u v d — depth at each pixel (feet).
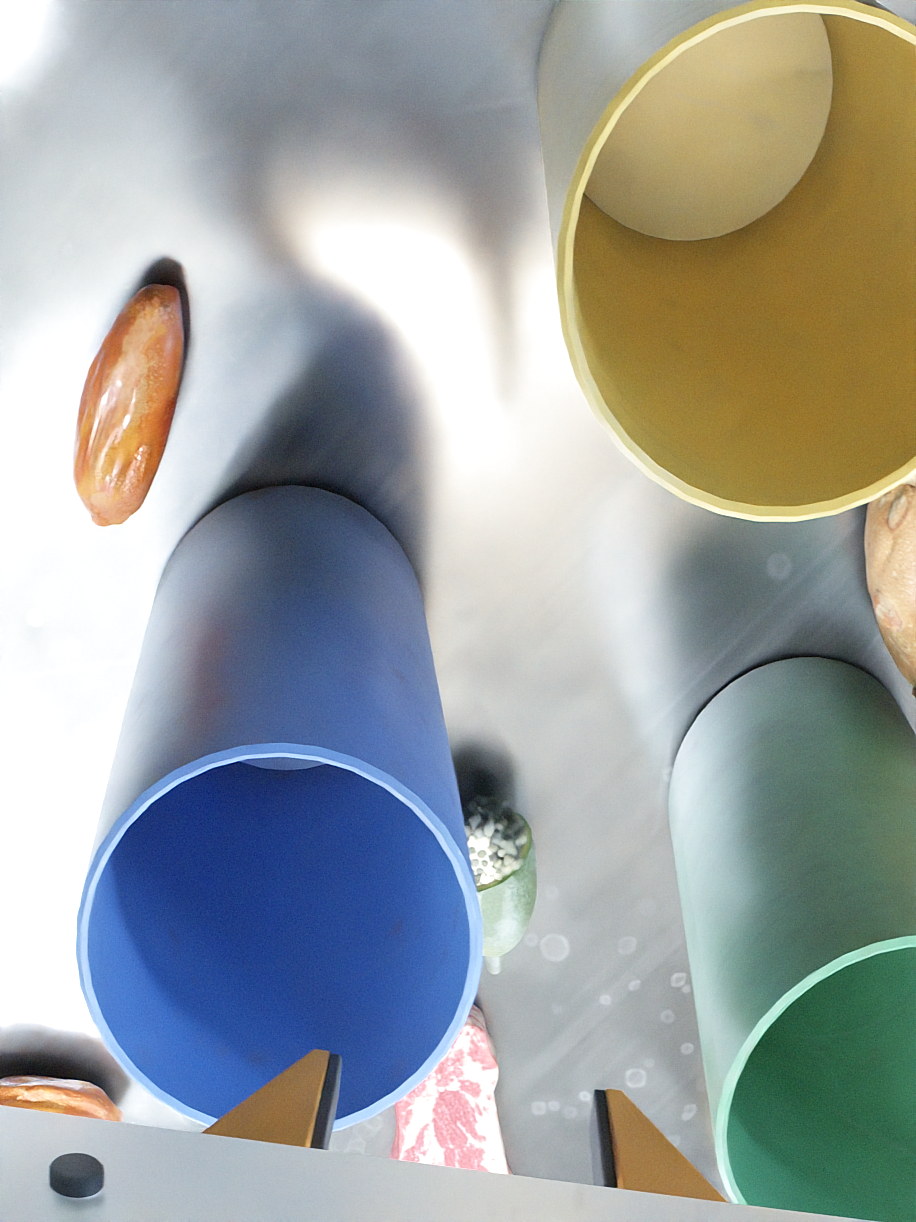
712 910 1.164
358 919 1.145
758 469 0.884
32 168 0.967
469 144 1.017
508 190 1.040
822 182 1.026
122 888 1.041
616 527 1.195
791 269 1.012
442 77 0.988
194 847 1.154
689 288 1.020
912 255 0.913
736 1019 1.085
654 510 1.192
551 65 0.908
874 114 0.952
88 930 0.943
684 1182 0.833
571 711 1.276
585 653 1.250
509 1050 1.452
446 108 1.000
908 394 0.882
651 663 1.264
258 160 0.998
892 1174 1.233
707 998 1.144
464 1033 1.395
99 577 1.146
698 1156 1.556
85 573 1.142
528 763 1.296
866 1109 1.270
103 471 1.045
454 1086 1.423
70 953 1.322
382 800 1.198
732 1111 1.197
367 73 0.977
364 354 1.090
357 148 1.006
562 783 1.311
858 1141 1.254
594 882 1.369
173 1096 1.019
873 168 0.964
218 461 1.114
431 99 0.995
